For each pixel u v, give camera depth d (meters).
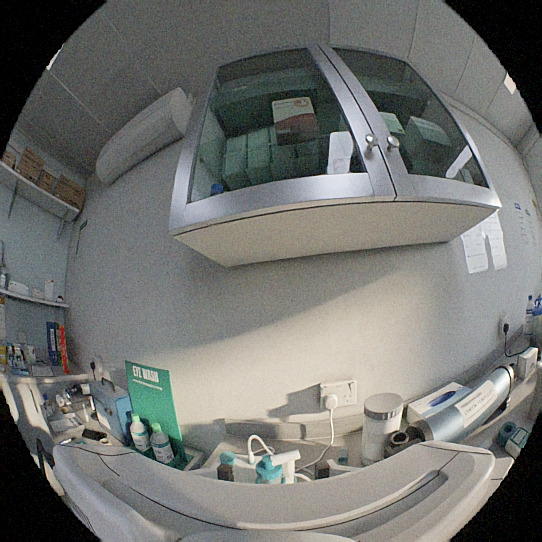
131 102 0.722
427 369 0.459
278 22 0.480
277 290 0.598
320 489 0.051
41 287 0.618
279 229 0.381
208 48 0.586
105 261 0.798
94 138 0.791
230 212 0.309
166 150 0.833
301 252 0.545
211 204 0.319
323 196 0.286
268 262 0.618
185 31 0.418
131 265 0.738
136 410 0.498
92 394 0.448
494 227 0.443
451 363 0.435
